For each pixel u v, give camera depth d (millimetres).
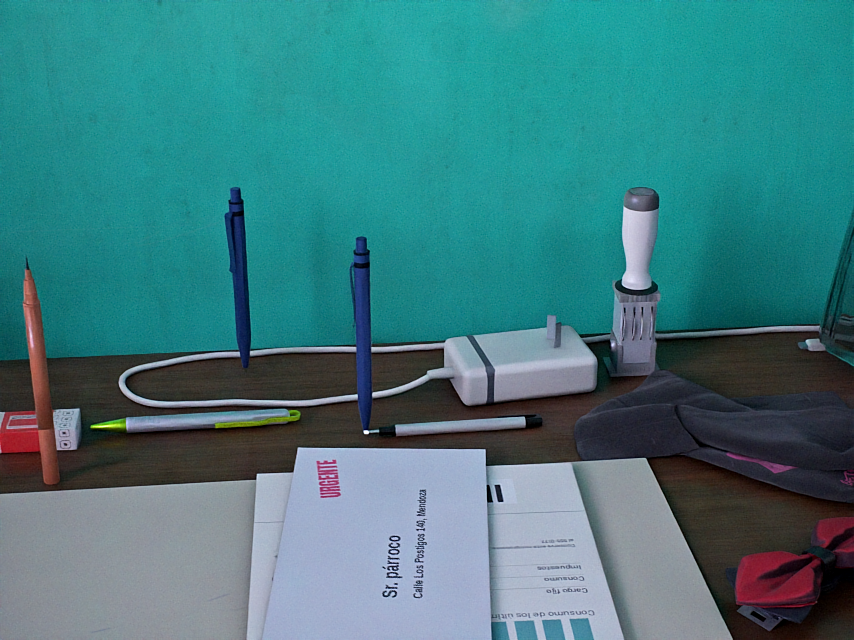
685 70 1131
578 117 1138
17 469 997
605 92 1132
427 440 1031
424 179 1146
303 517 922
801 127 1159
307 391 1095
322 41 1095
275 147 1124
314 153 1129
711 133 1154
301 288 1172
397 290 1180
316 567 874
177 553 903
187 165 1123
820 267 1209
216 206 1138
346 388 1099
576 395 1089
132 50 1084
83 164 1114
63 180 1118
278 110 1113
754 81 1140
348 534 905
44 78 1086
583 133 1143
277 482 965
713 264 1198
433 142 1135
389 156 1136
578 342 1100
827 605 861
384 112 1121
